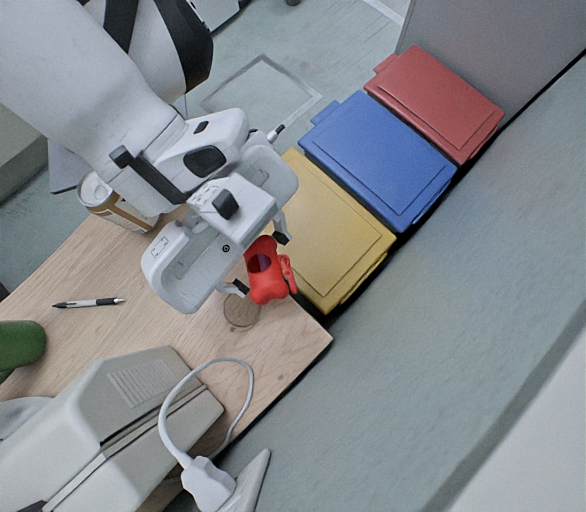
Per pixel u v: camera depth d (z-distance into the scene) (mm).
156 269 241
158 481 196
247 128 222
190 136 205
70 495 172
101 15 202
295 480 140
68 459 174
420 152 676
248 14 1373
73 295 408
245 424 378
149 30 210
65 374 388
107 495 171
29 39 137
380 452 103
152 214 227
